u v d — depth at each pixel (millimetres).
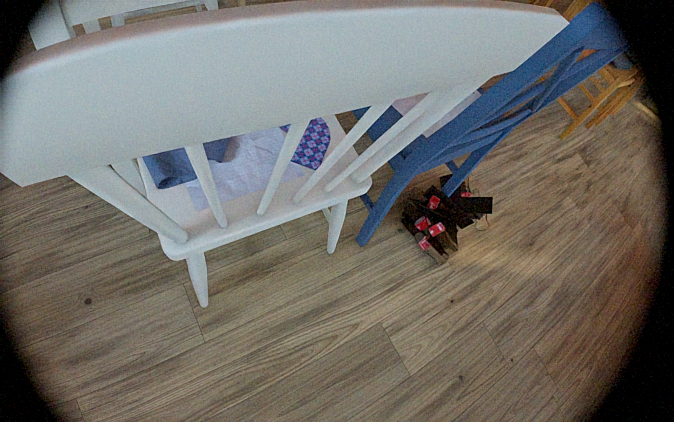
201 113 156
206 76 132
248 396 770
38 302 750
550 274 1149
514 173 1370
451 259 1089
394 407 826
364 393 830
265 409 764
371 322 929
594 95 1978
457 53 203
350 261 1007
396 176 722
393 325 937
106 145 150
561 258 1199
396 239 1081
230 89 147
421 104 307
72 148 140
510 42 224
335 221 761
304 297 923
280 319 880
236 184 548
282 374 813
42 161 140
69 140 134
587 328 1068
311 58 148
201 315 841
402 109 731
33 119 111
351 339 894
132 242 891
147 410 702
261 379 797
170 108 143
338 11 137
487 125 626
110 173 205
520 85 397
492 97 442
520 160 1423
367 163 541
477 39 195
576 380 958
